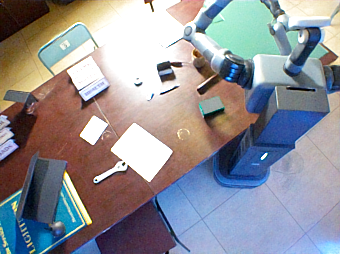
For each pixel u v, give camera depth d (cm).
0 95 253.6
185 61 151.4
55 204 122.2
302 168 189.8
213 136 130.5
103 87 148.8
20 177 132.8
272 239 172.0
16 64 269.2
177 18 167.1
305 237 169.5
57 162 131.6
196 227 181.9
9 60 273.5
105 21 278.4
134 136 135.1
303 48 69.9
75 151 135.5
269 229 175.1
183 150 129.3
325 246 165.3
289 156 195.0
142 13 276.7
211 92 141.0
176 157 128.2
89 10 290.4
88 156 133.5
